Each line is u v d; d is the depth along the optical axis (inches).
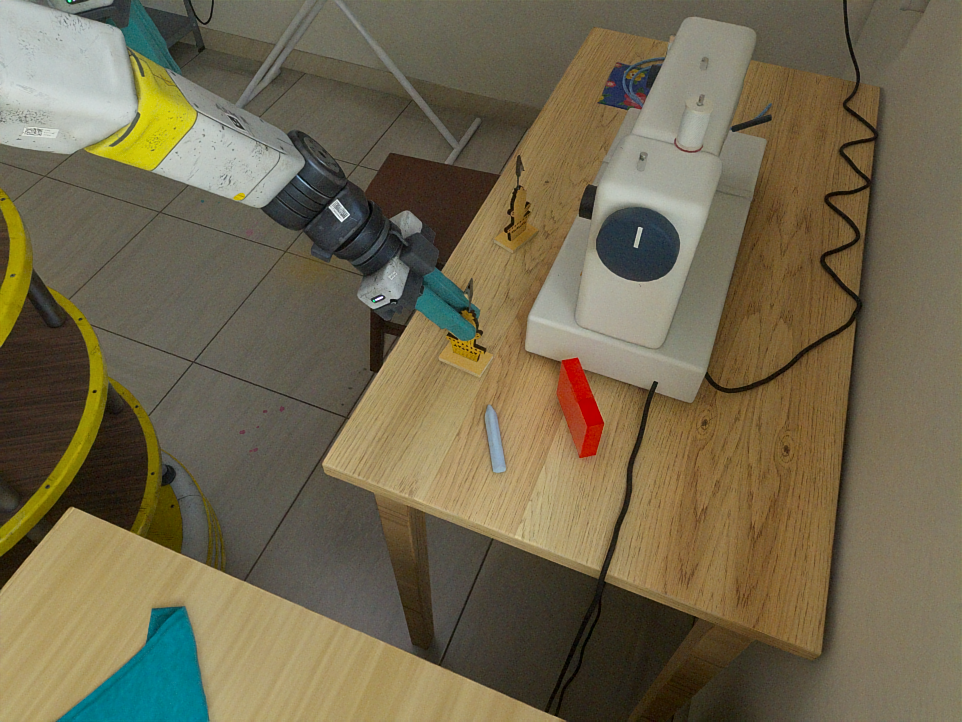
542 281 39.71
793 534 30.67
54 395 38.45
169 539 53.06
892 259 37.25
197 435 67.95
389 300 29.82
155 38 26.57
